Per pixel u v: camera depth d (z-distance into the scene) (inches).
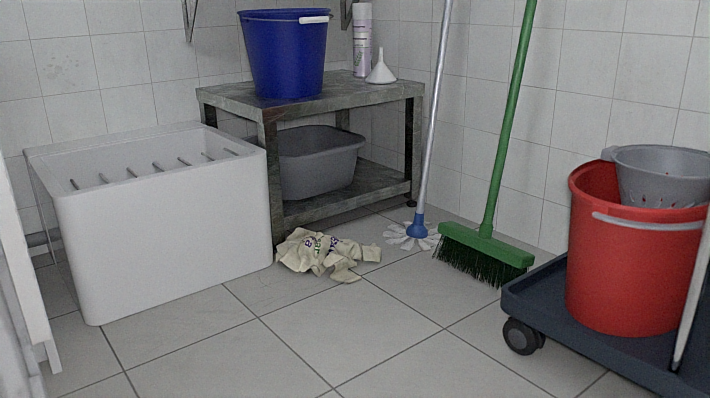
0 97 53.38
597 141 50.59
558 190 55.37
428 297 50.25
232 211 51.53
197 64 65.11
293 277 54.28
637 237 33.19
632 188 37.80
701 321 38.00
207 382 39.75
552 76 52.72
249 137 68.51
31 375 32.38
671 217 32.34
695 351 34.88
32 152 54.13
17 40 52.90
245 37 56.33
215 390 38.93
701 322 37.89
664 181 35.62
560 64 51.71
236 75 68.67
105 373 40.82
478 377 39.70
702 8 40.79
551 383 38.86
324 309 48.71
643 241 33.20
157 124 64.18
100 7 56.72
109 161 56.63
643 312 35.46
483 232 51.50
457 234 53.50
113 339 44.91
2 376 14.98
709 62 41.33
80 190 43.06
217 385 39.43
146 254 47.35
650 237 33.00
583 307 37.48
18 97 54.38
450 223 55.45
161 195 46.61
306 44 55.07
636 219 32.74
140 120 62.79
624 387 38.21
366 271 55.15
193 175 47.92
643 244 33.29
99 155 55.83
